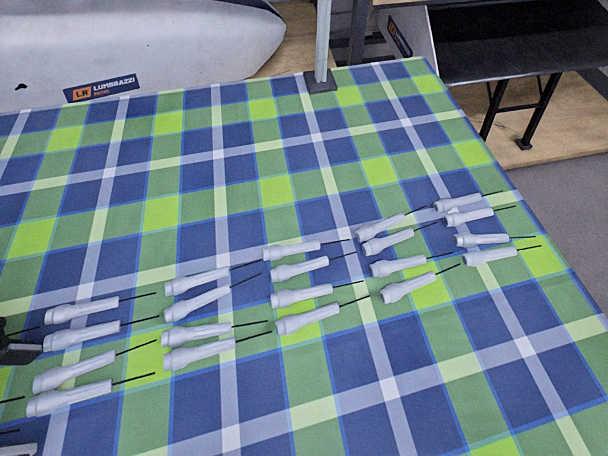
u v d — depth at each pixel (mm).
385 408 450
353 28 1151
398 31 1555
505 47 1509
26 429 428
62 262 562
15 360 435
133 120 771
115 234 596
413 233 602
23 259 564
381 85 870
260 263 569
